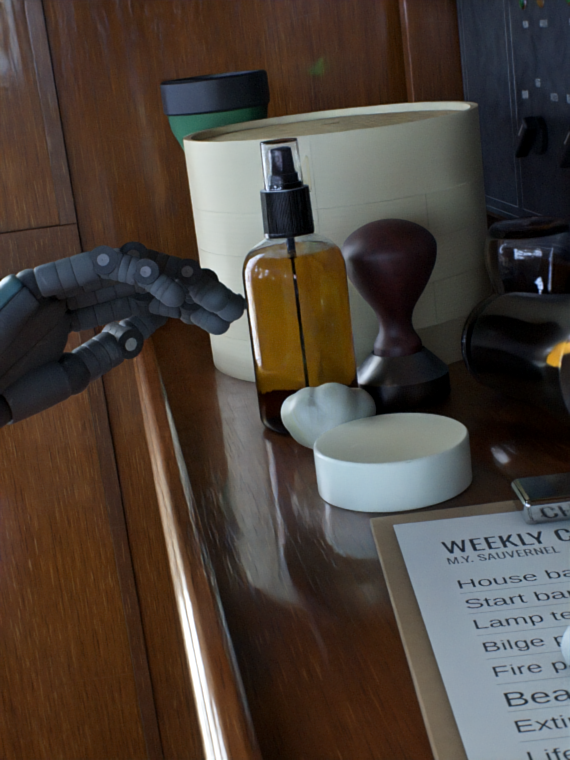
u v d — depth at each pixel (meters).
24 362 0.617
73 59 1.186
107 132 1.207
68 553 1.300
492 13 1.079
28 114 1.191
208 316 0.642
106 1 1.179
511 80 1.057
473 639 0.442
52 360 0.635
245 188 0.780
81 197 1.217
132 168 1.219
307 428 0.647
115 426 1.277
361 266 0.713
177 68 1.204
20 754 1.344
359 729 0.406
